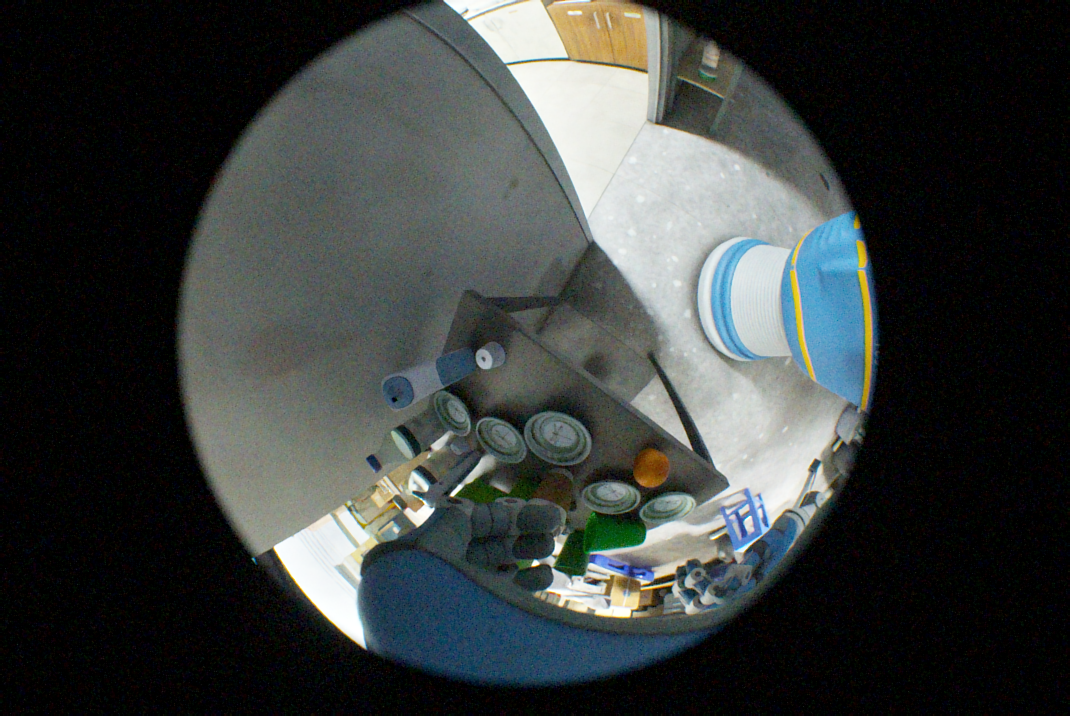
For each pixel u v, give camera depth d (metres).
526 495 0.269
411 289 0.245
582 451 0.225
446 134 0.127
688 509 0.161
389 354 0.275
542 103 0.715
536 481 0.296
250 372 0.064
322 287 0.127
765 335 0.332
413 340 0.311
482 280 0.382
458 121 0.122
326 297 0.137
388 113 0.067
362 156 0.084
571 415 0.239
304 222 0.077
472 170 0.191
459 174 0.182
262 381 0.081
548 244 0.521
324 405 0.185
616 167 0.708
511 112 0.149
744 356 0.499
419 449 0.286
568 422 0.232
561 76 0.568
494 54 0.058
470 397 0.315
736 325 0.465
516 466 0.308
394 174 0.123
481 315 0.269
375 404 0.298
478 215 0.258
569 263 0.803
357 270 0.157
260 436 0.074
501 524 0.087
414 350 0.328
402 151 0.110
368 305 0.195
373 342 0.232
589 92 0.569
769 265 0.274
